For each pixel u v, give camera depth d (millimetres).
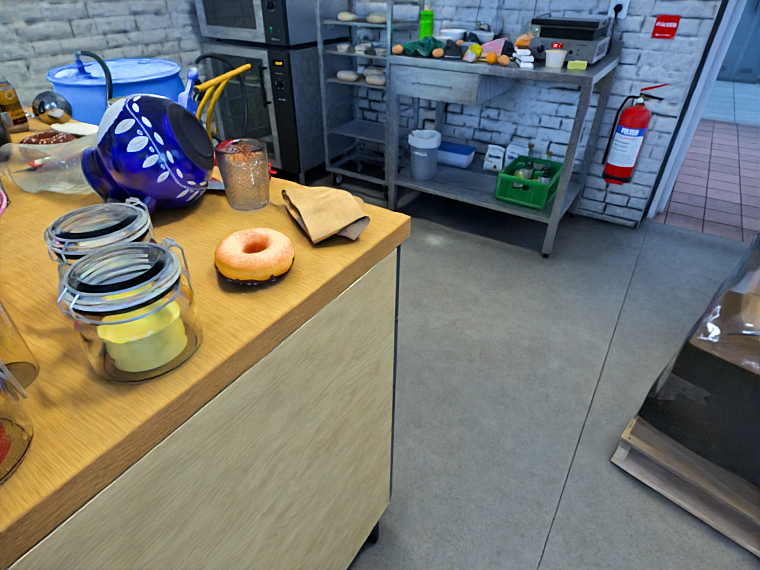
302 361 601
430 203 2936
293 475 681
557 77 1925
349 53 2591
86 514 385
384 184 2869
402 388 1636
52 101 1089
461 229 2644
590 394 1619
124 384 440
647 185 2542
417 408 1562
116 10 2527
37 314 528
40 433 393
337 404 733
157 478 443
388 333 820
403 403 1579
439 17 2714
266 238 602
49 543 363
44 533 357
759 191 3137
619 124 2344
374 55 2595
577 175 2713
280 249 576
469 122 2923
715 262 2363
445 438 1463
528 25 2415
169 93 1875
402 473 1360
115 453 391
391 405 956
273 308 540
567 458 1406
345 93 3165
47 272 600
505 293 2123
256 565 671
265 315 529
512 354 1785
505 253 2423
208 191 822
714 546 1193
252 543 640
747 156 3733
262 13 2569
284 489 670
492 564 1153
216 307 541
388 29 2368
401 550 1179
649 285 2185
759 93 5692
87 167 698
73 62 2429
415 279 2213
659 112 2345
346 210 669
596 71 1950
